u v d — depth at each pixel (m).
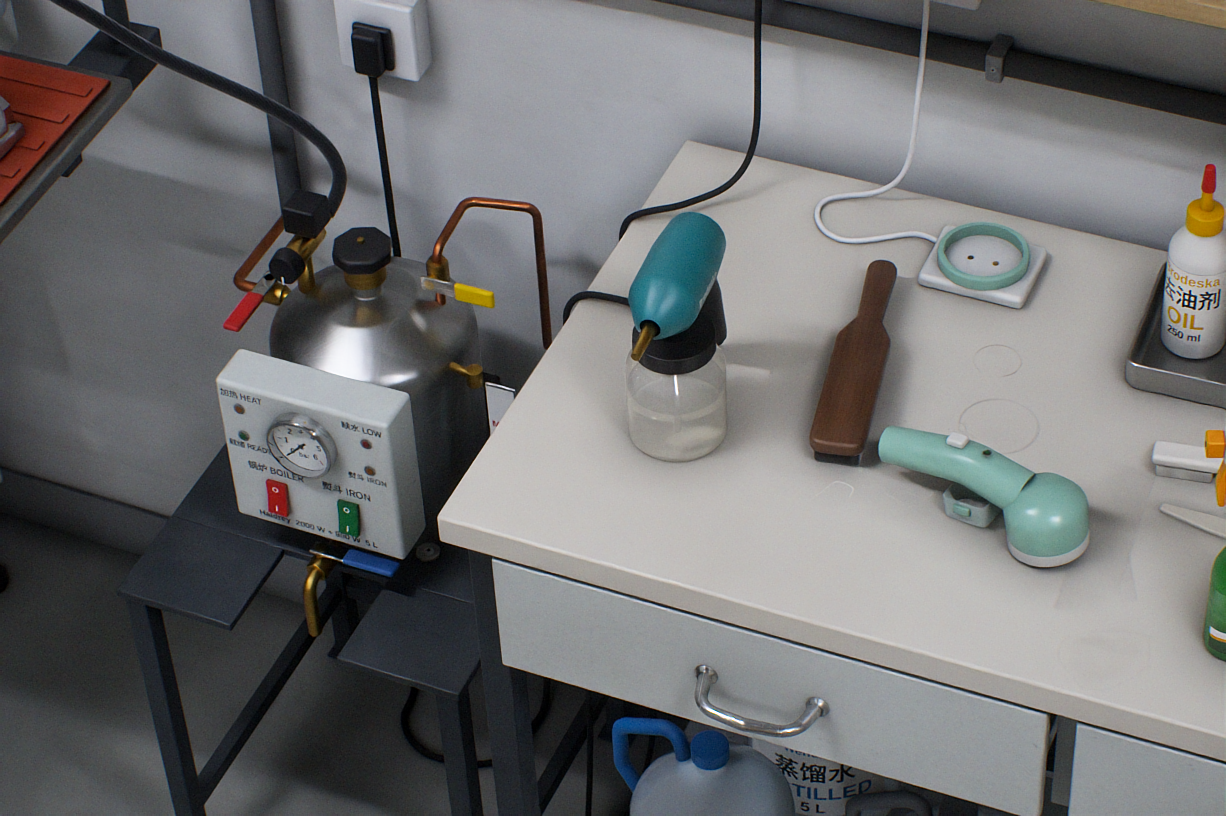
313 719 3.483
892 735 2.441
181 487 3.584
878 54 2.726
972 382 2.588
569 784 3.391
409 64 2.928
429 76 2.978
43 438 3.638
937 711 2.399
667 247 2.447
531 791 2.758
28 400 3.601
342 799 3.390
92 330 3.462
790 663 2.436
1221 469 2.223
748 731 2.441
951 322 2.648
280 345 2.931
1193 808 2.348
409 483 2.900
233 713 3.496
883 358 2.571
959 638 2.367
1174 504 2.465
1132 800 2.371
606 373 2.620
